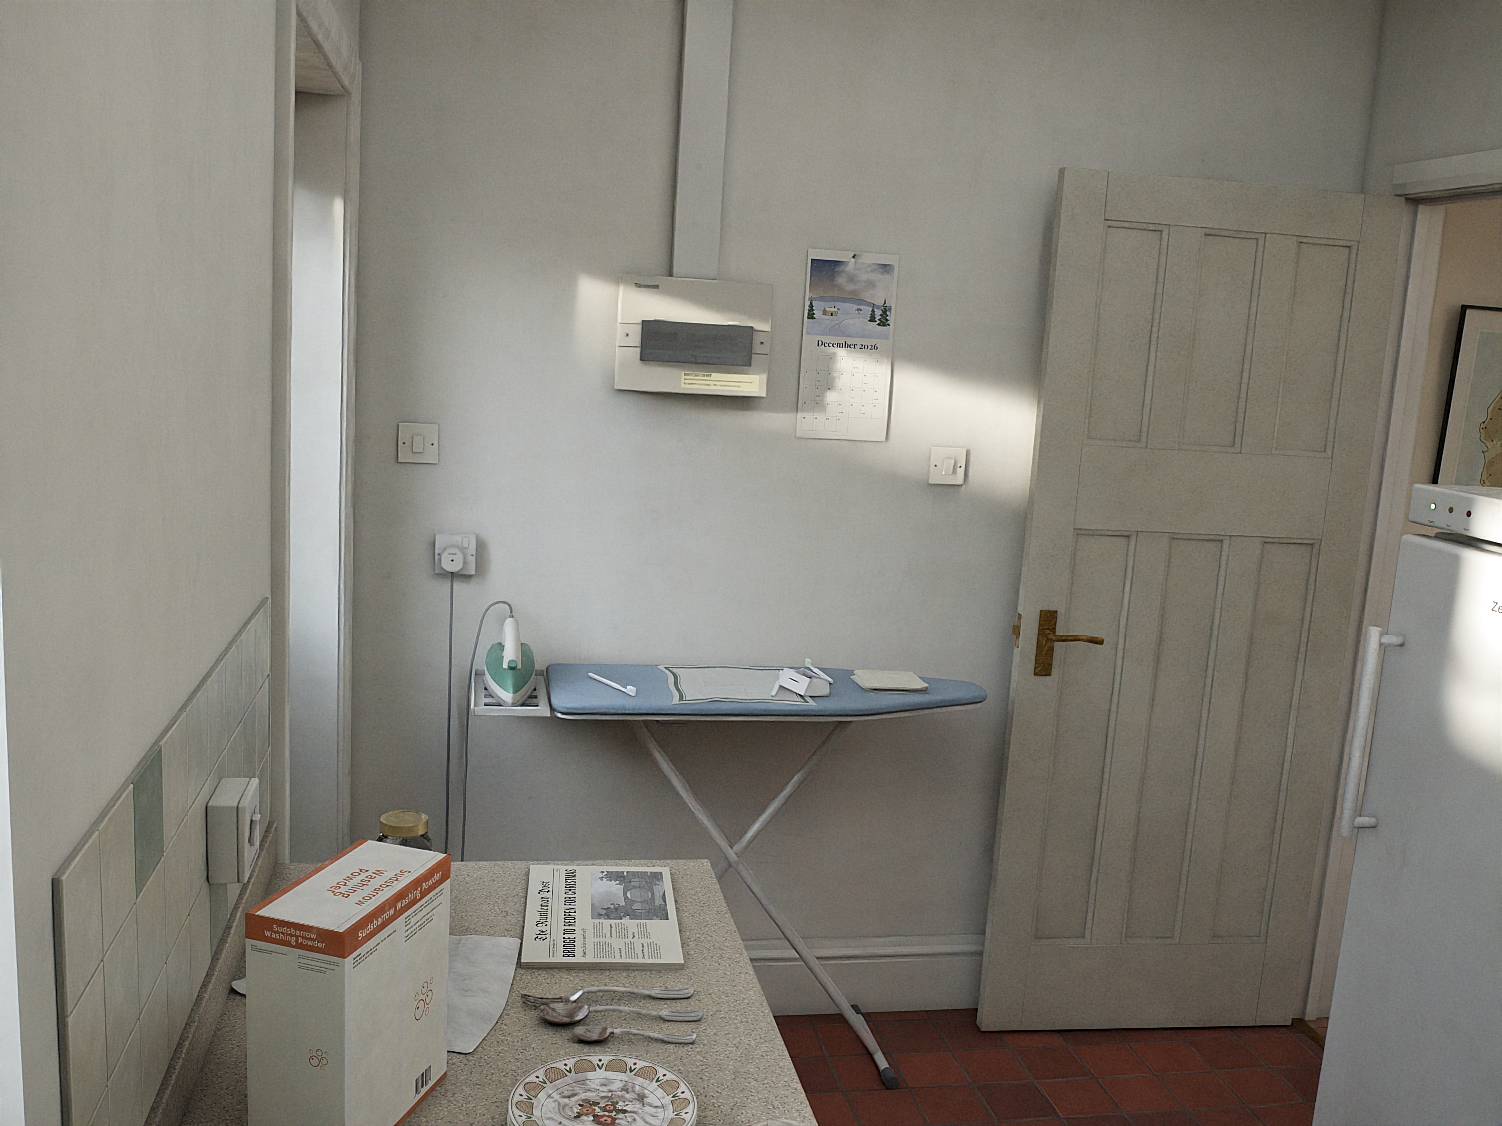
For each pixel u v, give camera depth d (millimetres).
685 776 3230
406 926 1248
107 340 1001
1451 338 3388
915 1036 3296
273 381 1801
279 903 1189
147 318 1120
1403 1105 2100
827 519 3180
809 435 3131
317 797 2830
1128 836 3283
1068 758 3240
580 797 3193
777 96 2990
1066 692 3210
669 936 1690
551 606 3101
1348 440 3176
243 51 1507
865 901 3371
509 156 2912
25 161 806
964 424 3199
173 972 1248
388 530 3006
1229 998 3398
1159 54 3126
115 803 1041
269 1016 1177
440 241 2918
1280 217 3061
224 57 1401
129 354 1066
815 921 3357
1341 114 3231
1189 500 3152
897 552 3225
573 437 3042
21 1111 847
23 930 843
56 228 871
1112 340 3075
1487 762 1951
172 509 1235
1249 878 3360
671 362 2964
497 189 2920
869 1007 3401
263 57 1641
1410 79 3102
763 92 2983
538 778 3167
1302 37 3180
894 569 3231
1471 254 3357
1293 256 3081
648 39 2920
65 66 875
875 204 3070
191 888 1324
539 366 3002
